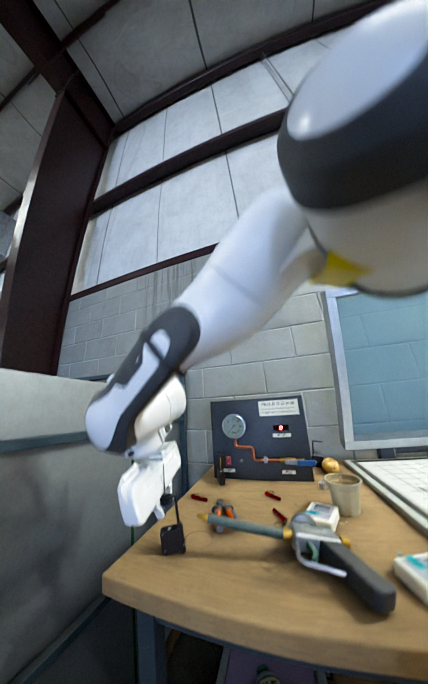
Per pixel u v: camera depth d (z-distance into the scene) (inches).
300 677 17.16
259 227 6.83
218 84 110.84
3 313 61.17
